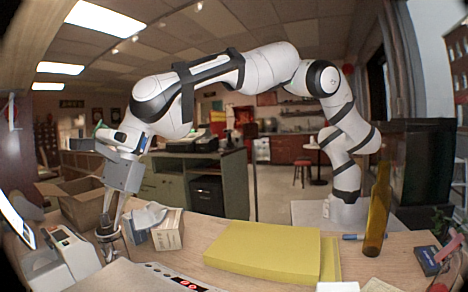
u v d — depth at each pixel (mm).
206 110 9523
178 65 335
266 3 2194
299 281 316
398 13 1168
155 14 2173
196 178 1839
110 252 323
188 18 2432
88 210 517
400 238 381
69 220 530
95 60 3108
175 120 374
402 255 317
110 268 247
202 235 535
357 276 303
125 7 1835
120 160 377
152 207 650
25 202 427
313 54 4245
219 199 1638
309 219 723
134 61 3784
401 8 1170
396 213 753
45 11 150
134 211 488
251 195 3033
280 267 341
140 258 406
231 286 329
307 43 3564
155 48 3297
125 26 2274
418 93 1255
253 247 421
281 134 4827
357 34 1957
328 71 410
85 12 1618
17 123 464
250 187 3436
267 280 340
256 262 364
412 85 1240
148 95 305
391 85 1411
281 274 329
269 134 4956
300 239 434
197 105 6489
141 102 303
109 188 376
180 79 321
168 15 2199
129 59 3608
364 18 1520
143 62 3956
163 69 4712
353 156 2898
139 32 2575
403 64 1279
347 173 635
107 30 2232
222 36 3163
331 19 2532
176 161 2236
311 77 424
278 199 2783
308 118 5060
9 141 426
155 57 3762
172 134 408
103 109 6353
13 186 430
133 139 378
